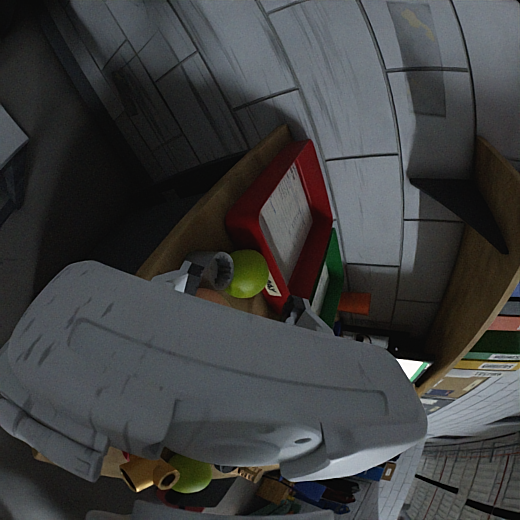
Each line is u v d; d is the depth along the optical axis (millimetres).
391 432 59
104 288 89
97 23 337
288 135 492
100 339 71
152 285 104
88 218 758
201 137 629
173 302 99
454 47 156
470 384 944
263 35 326
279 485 2136
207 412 54
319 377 89
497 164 206
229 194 331
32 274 584
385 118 369
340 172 533
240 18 302
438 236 504
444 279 590
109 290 89
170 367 74
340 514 2383
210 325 96
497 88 152
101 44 410
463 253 448
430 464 4980
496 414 1150
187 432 59
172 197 922
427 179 410
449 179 375
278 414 55
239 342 93
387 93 323
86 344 66
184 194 752
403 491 2234
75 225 716
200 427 56
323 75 359
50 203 620
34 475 408
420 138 356
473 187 324
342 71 333
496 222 246
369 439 55
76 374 53
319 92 395
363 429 58
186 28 352
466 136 281
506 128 195
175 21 333
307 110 449
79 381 51
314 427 58
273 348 97
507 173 179
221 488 792
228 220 317
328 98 398
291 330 111
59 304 71
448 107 265
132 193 890
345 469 65
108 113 662
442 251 527
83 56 455
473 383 918
